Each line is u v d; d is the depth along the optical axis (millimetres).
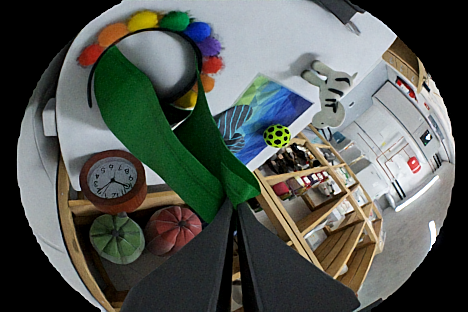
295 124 445
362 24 153
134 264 585
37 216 115
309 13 141
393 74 1659
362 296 687
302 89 316
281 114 372
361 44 219
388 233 1638
